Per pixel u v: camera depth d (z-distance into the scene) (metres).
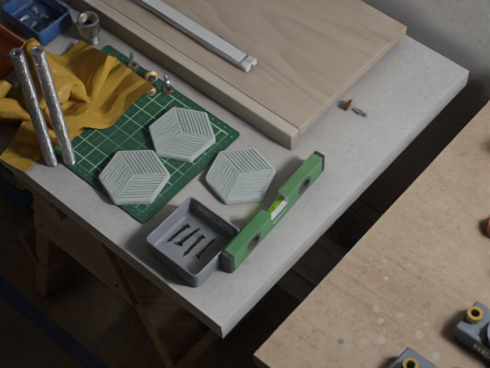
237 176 1.479
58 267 2.144
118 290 1.764
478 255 1.329
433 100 1.572
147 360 2.184
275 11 1.642
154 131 1.531
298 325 1.274
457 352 1.247
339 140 1.530
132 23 1.634
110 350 2.200
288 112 1.516
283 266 1.412
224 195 1.459
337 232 2.331
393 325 1.271
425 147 1.884
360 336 1.263
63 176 1.502
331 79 1.553
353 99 1.577
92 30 1.622
